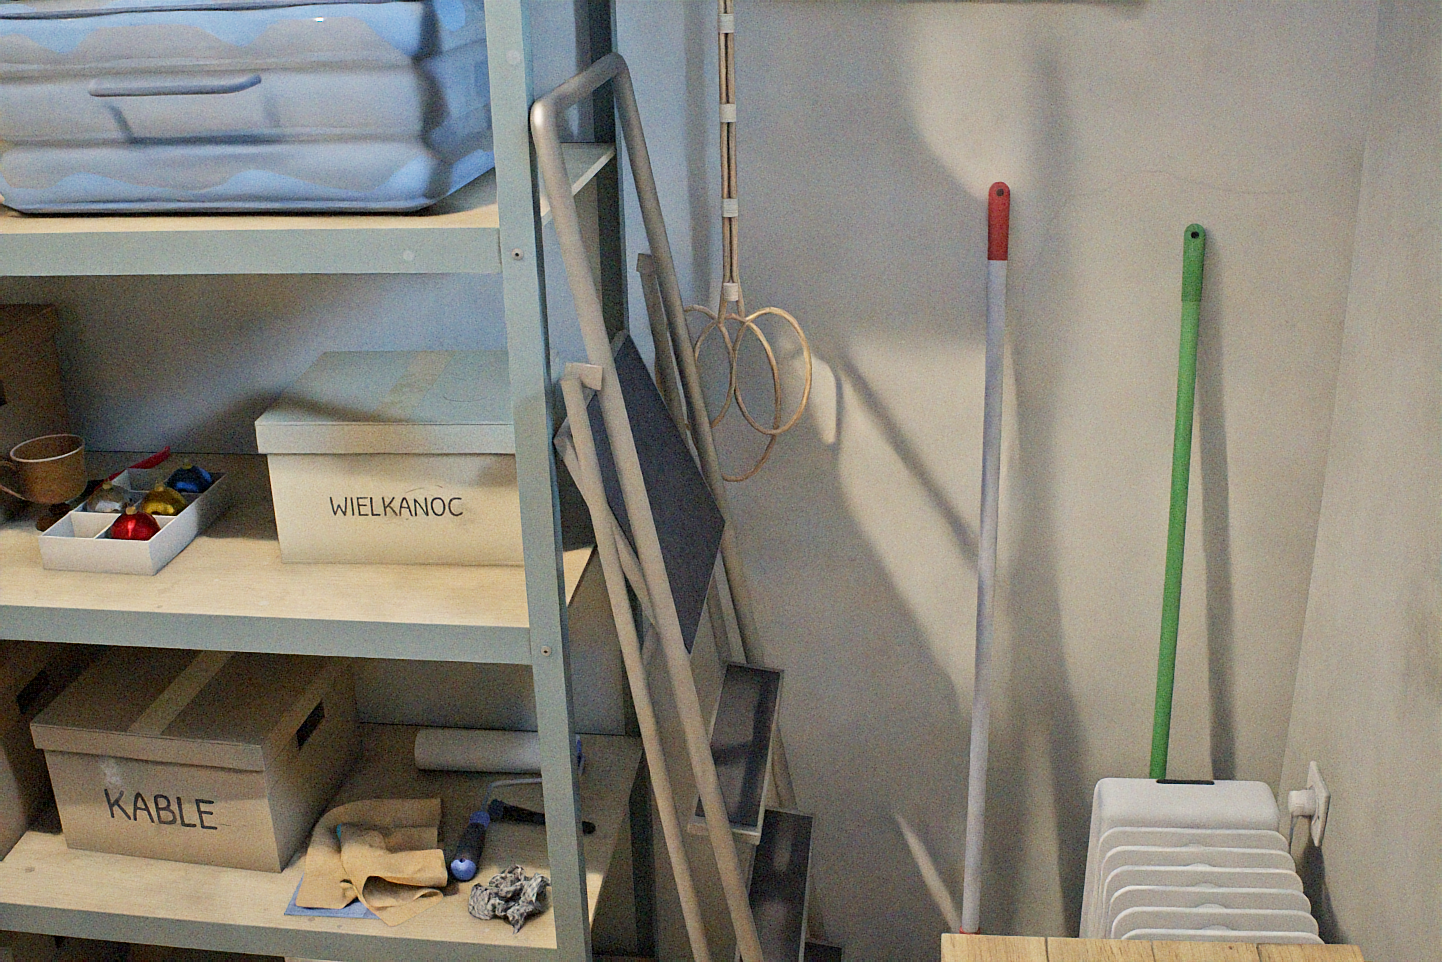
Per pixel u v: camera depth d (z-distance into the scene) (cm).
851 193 194.7
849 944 239.4
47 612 170.9
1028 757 223.0
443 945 182.6
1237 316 195.0
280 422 173.4
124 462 213.8
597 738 225.7
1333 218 188.8
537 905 185.7
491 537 178.0
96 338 214.1
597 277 202.7
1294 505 203.8
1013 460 205.9
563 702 167.2
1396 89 172.7
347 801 210.9
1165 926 171.5
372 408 177.0
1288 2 179.7
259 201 155.4
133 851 198.3
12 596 173.6
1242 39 182.0
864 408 205.5
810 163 193.9
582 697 227.4
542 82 193.6
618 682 225.7
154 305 211.2
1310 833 202.8
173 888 192.2
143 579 177.4
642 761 227.6
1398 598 170.4
